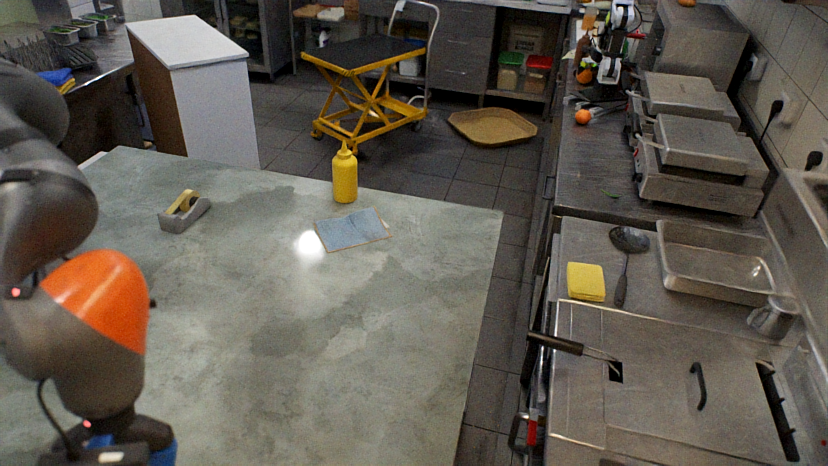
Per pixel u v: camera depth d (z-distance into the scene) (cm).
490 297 266.8
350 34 509.6
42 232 69.7
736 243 154.2
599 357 122.1
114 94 249.7
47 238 70.5
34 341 61.3
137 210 154.2
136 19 560.0
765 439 106.4
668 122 179.9
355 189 161.2
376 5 419.8
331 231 149.6
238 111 220.8
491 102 466.6
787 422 110.5
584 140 212.2
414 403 106.0
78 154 236.2
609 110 234.4
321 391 107.2
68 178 73.4
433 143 398.8
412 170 365.0
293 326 120.9
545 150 398.1
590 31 333.0
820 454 102.2
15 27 284.8
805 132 168.2
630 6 225.5
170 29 229.3
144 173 170.6
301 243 145.4
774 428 108.5
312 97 457.2
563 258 150.7
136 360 70.5
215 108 214.4
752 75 211.1
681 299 139.2
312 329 120.5
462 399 107.2
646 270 148.2
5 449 94.4
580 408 110.7
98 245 140.7
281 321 122.0
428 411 104.6
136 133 268.3
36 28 285.1
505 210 330.5
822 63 166.1
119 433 73.3
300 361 113.0
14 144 72.2
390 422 102.3
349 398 106.2
